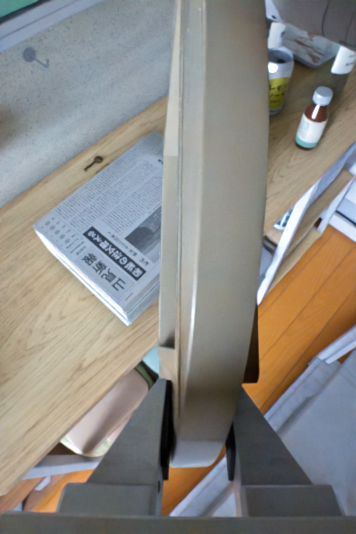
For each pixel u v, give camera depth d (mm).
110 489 99
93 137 730
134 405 847
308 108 653
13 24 332
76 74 607
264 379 1273
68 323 550
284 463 109
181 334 107
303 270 1482
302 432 538
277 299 1421
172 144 294
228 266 84
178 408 105
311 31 345
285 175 689
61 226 536
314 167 698
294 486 99
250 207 81
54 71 572
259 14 84
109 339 537
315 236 1502
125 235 527
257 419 125
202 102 80
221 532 75
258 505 94
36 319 553
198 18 91
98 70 635
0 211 655
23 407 491
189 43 113
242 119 80
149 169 588
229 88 80
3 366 518
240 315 87
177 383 107
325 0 308
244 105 80
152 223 537
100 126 725
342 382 572
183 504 977
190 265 90
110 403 850
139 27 642
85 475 1132
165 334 276
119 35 621
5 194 652
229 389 97
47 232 531
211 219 81
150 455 113
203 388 96
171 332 276
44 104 597
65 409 489
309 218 1111
